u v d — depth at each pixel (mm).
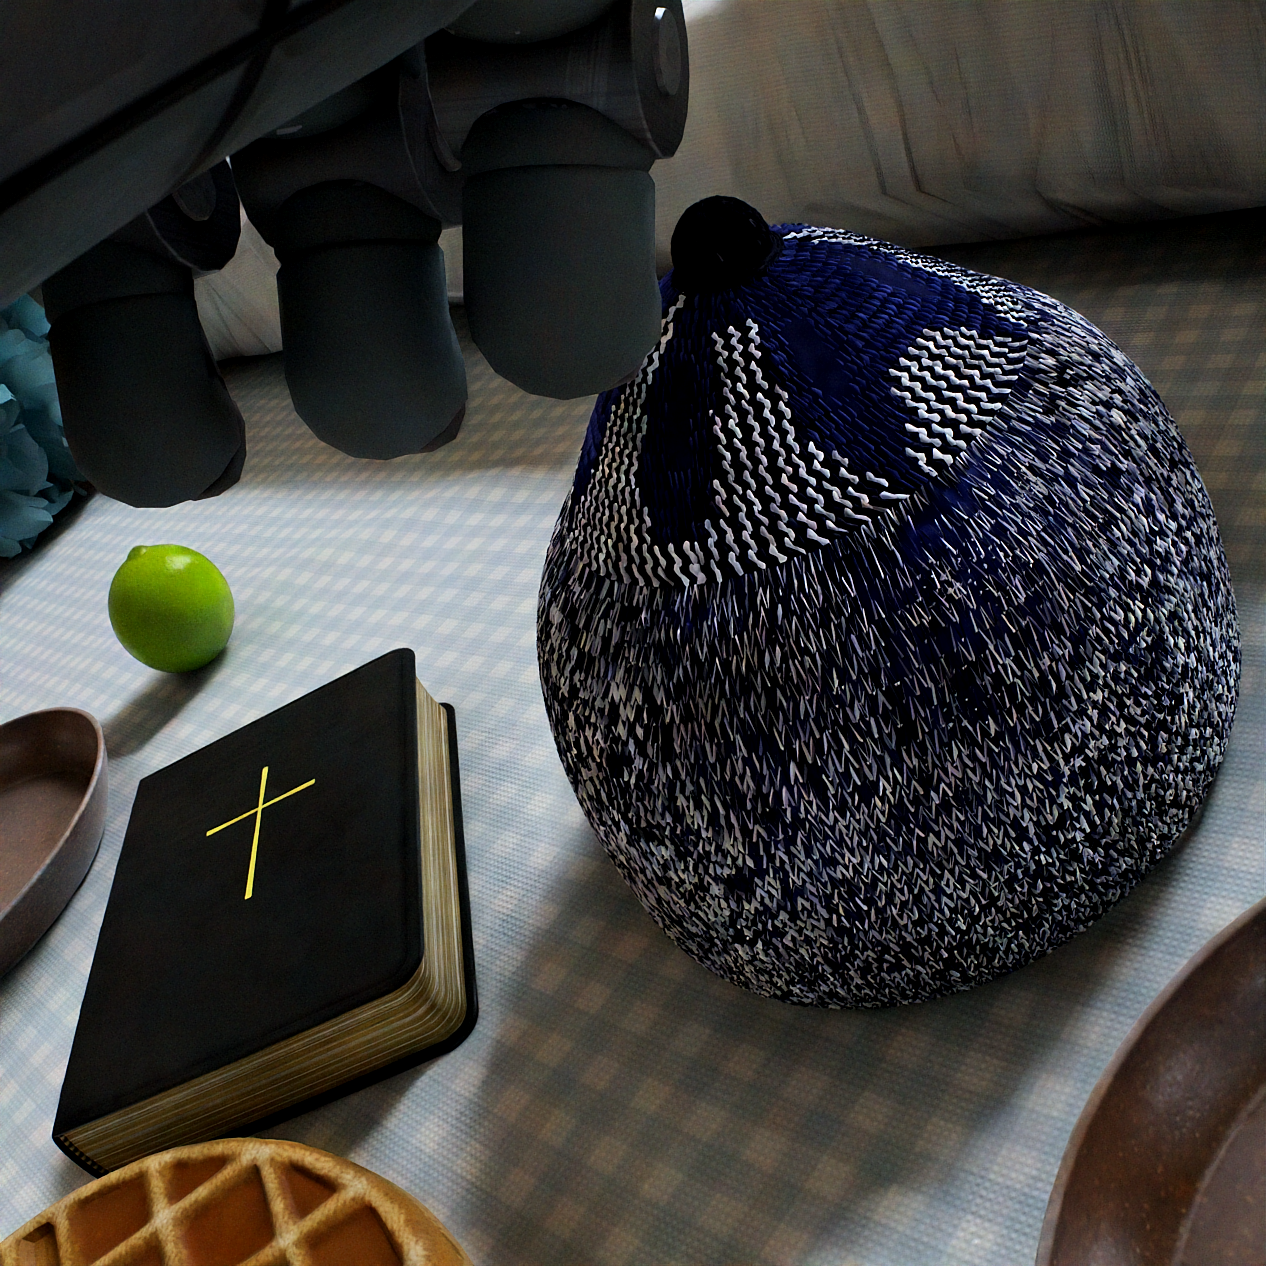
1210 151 378
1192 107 374
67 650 653
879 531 222
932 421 229
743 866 237
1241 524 324
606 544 250
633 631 239
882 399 230
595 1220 247
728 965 265
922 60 434
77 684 601
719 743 228
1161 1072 198
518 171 93
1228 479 341
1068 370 243
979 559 219
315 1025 291
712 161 517
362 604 529
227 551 656
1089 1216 183
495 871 352
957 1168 222
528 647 440
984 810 224
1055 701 222
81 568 759
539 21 87
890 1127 235
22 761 529
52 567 784
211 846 374
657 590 237
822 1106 246
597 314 95
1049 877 235
